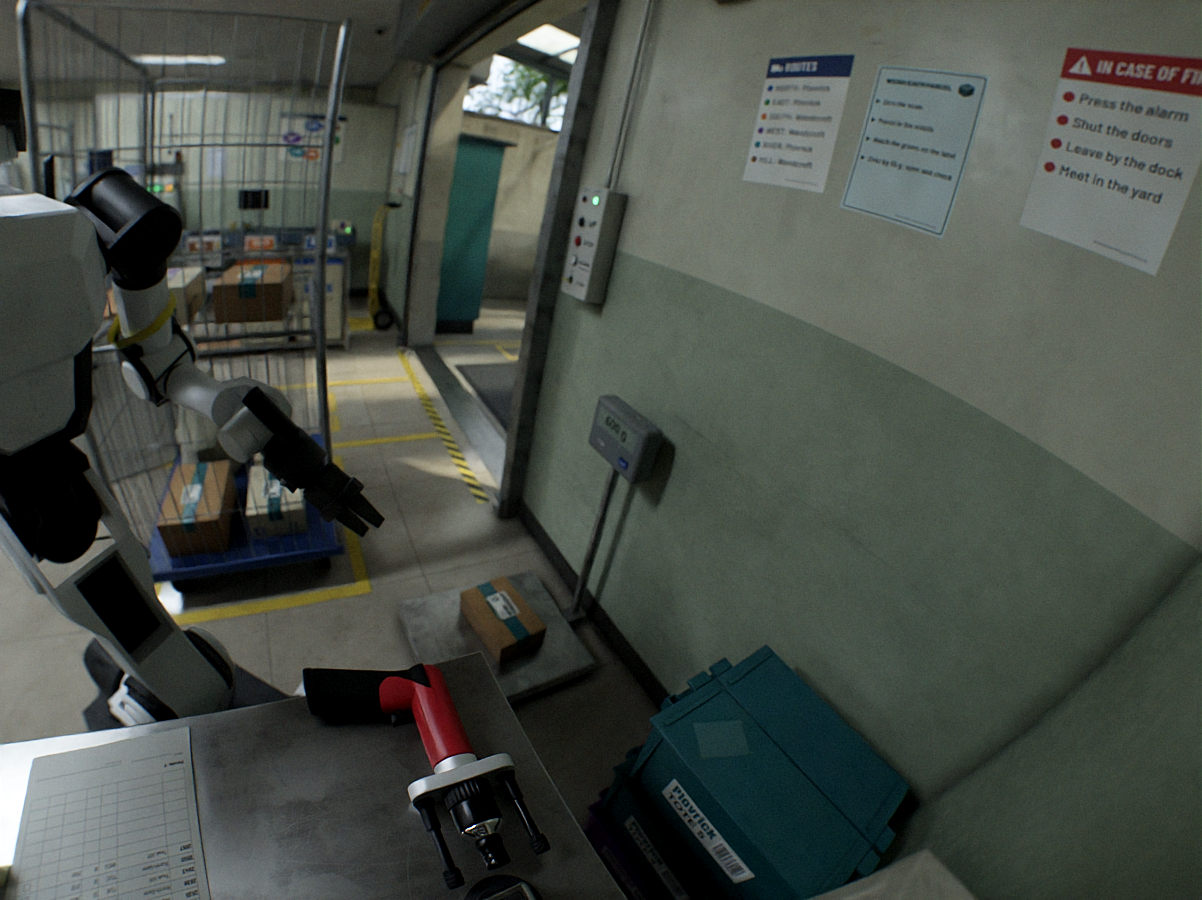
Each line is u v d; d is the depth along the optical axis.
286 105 3.281
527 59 4.275
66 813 0.220
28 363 0.275
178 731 0.349
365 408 2.604
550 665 1.317
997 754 0.495
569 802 1.009
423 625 1.339
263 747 0.380
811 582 0.856
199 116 2.858
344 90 5.353
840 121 0.658
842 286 0.735
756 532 0.972
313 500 0.664
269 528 1.316
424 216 3.136
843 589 0.792
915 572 0.666
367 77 4.840
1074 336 0.418
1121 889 0.132
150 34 2.347
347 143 3.830
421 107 3.116
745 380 0.958
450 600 1.455
